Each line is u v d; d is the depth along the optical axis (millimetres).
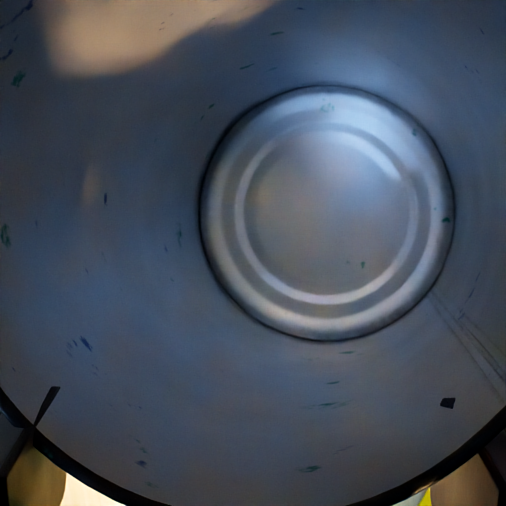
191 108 252
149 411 160
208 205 315
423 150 302
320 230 310
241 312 309
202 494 127
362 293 308
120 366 172
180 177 281
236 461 147
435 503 141
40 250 164
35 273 158
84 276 184
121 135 209
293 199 311
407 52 208
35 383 135
